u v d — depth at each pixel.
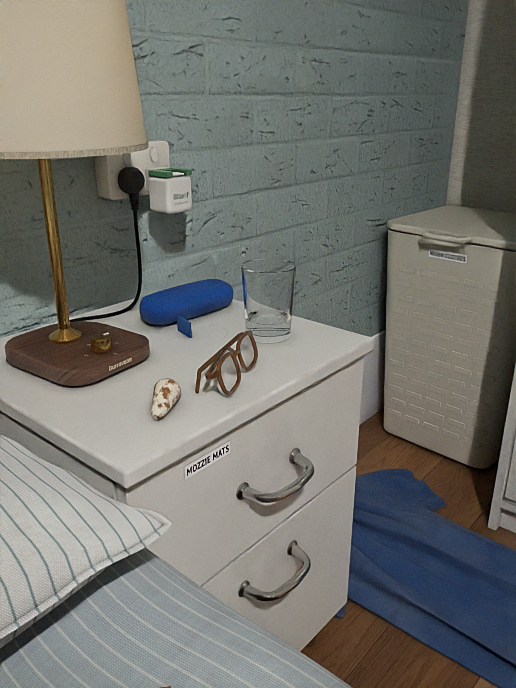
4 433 0.698
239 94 1.079
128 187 0.881
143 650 0.361
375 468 1.531
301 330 0.856
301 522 0.822
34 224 0.842
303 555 0.797
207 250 1.114
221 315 0.913
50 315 0.896
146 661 0.355
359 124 1.380
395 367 1.591
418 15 1.461
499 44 1.610
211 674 0.345
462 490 1.448
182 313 0.866
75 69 0.575
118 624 0.377
